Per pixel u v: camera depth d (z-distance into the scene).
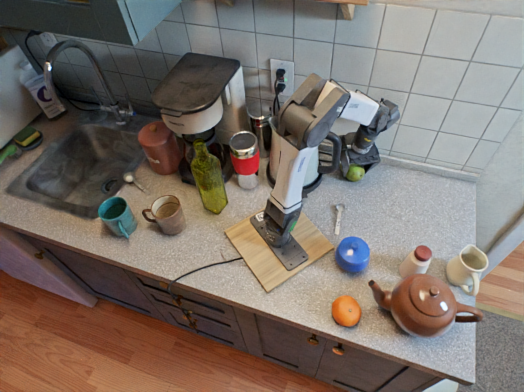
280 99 1.091
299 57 0.957
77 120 1.349
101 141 1.396
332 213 1.029
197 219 1.043
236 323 1.204
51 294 1.914
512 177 1.026
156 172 1.156
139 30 0.734
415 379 0.998
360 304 0.862
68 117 1.369
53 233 1.041
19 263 1.528
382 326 0.827
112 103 1.256
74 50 1.241
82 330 1.786
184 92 0.902
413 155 1.080
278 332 1.140
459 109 0.912
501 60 0.788
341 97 0.654
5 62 1.196
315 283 0.901
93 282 1.537
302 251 0.936
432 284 0.750
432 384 0.979
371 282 0.775
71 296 1.745
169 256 0.973
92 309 1.850
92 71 1.294
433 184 1.072
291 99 0.696
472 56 0.802
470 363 0.769
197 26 0.993
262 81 1.062
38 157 1.236
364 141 0.922
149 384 1.617
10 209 1.106
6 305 1.890
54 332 1.788
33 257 1.380
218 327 1.344
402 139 1.048
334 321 0.840
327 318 0.846
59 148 1.271
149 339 1.740
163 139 1.052
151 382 1.622
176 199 0.975
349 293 0.880
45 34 1.220
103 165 1.438
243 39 0.974
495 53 0.781
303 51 0.939
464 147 0.995
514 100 0.846
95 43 1.180
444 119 0.949
